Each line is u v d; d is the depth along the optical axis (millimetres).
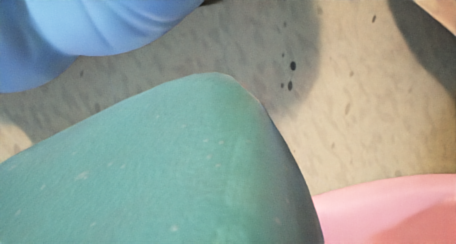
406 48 206
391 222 97
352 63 204
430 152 216
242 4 194
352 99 207
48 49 160
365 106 208
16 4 153
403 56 206
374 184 97
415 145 214
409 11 203
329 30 200
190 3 161
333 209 95
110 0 152
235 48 197
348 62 204
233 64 198
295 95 204
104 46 160
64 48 161
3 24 150
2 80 157
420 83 209
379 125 211
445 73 210
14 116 191
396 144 213
